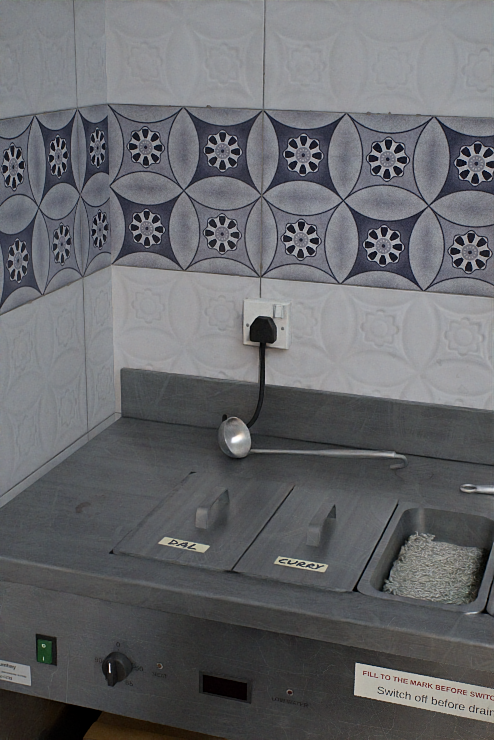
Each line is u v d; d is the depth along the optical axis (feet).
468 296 6.312
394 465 6.390
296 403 6.770
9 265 5.815
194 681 5.208
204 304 6.859
